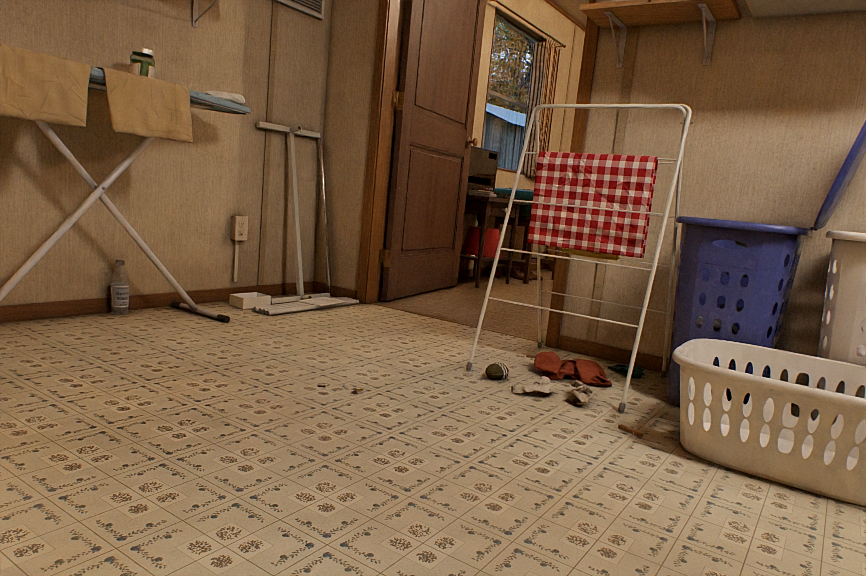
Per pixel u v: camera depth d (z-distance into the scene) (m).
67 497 1.086
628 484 1.364
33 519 1.010
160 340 2.145
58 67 1.827
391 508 1.159
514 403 1.843
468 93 3.899
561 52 5.510
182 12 2.532
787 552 1.142
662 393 2.105
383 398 1.772
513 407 1.806
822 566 1.105
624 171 2.003
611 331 2.492
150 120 2.091
